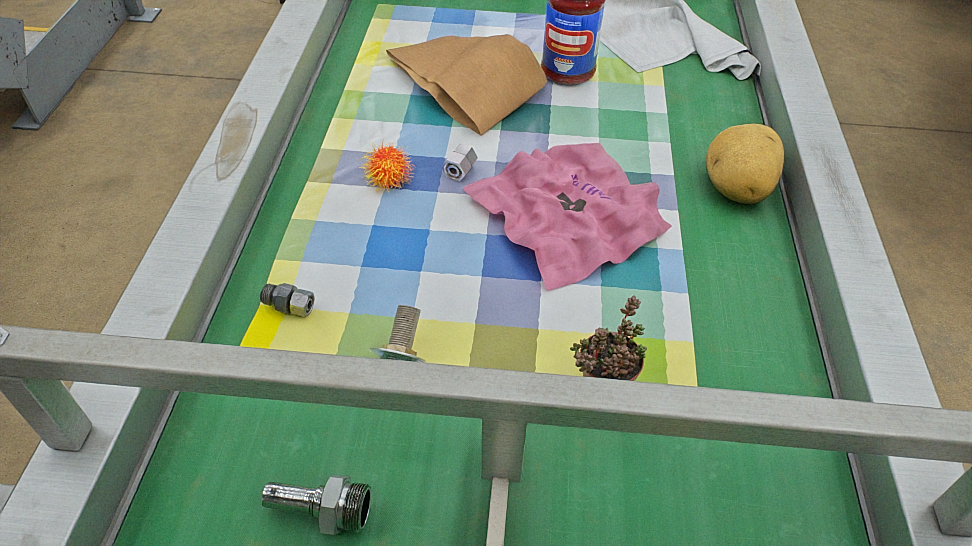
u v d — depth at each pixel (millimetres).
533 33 1072
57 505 535
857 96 2428
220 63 2474
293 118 937
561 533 581
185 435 630
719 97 977
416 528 581
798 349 705
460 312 725
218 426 637
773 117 926
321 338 700
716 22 1106
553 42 945
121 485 585
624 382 468
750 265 777
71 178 2077
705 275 766
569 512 592
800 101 890
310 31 970
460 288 746
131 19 2631
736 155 800
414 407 471
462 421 645
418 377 467
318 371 468
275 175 855
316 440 630
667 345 704
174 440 627
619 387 465
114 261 1873
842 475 619
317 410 649
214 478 605
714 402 459
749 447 635
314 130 912
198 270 691
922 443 448
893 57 2591
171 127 2240
